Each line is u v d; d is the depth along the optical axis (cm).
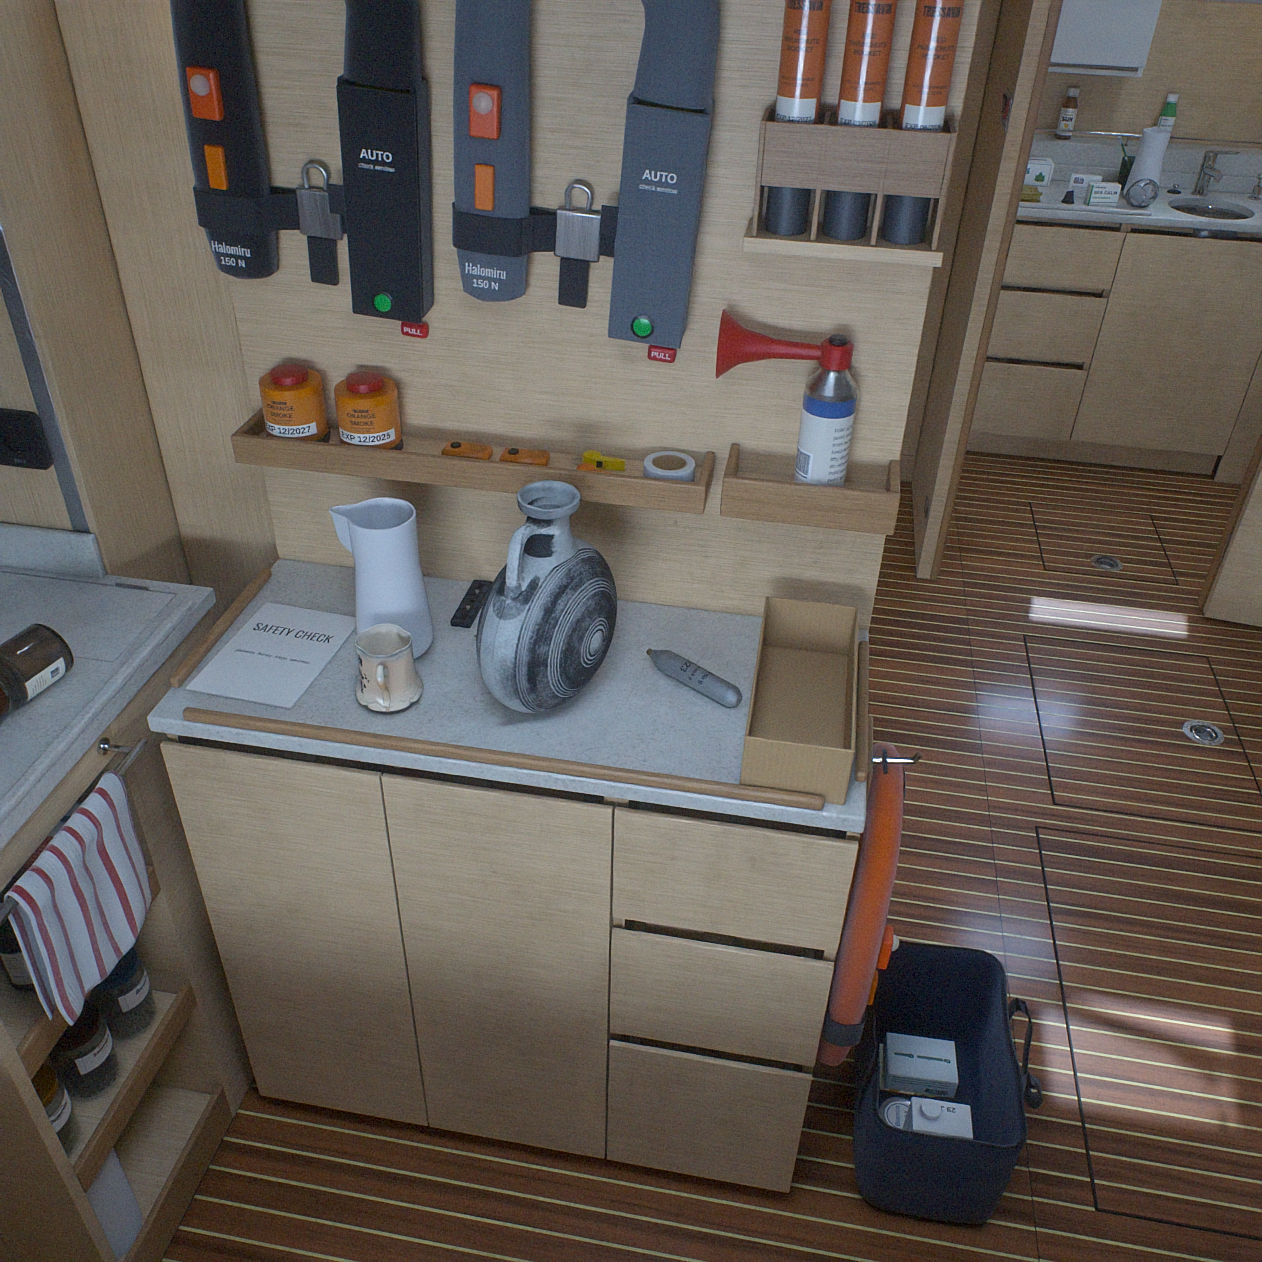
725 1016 158.1
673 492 144.0
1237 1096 203.7
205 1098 191.5
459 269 143.0
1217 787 270.6
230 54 127.6
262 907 162.4
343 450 149.1
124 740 147.8
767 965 150.4
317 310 149.7
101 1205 162.3
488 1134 186.5
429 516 165.1
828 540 155.8
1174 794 268.1
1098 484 396.9
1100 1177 190.6
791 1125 170.1
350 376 149.2
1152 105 383.8
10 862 128.1
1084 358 384.5
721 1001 156.3
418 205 134.0
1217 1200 187.9
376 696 142.1
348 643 156.6
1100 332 378.7
